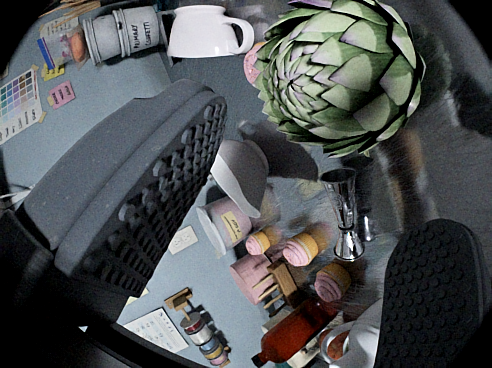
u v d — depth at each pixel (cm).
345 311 37.5
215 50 26.6
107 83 67.7
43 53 44.4
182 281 73.6
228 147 37.7
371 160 21.1
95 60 53.5
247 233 61.4
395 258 6.8
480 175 11.5
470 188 12.6
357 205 25.4
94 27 45.4
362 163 22.3
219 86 42.0
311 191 32.3
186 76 54.9
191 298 74.2
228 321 79.1
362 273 29.3
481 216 12.1
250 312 83.6
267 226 52.1
